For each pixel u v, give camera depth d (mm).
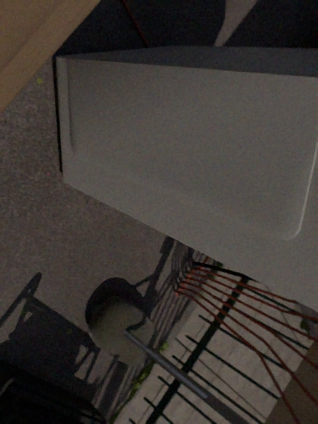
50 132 1218
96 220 1432
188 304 1942
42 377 1493
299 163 612
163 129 827
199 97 732
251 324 2431
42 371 1484
